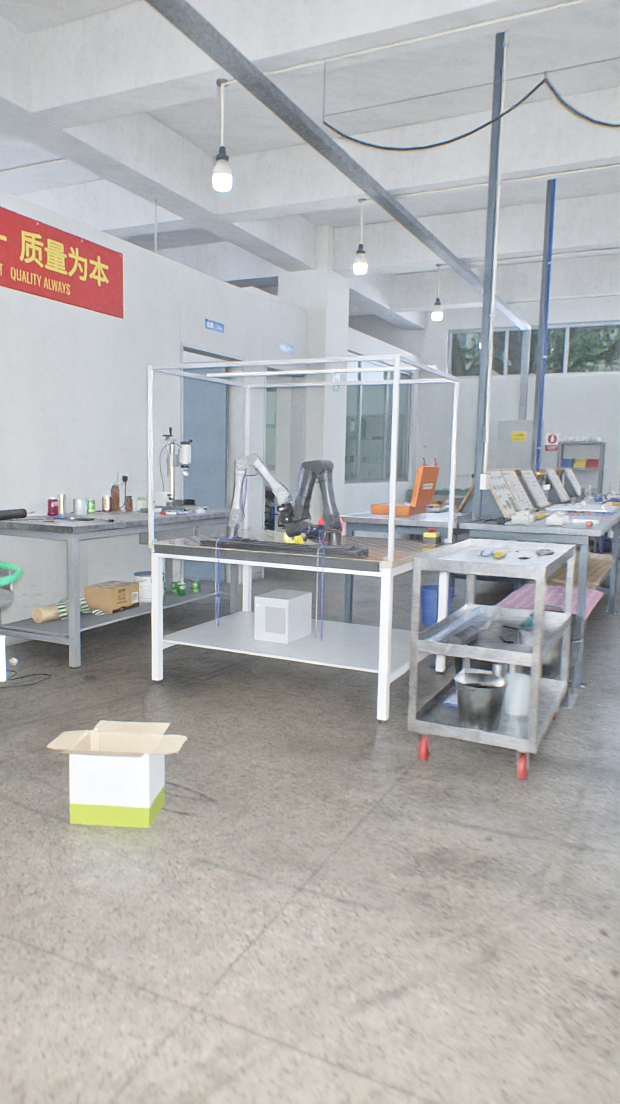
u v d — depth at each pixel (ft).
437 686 13.314
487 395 14.279
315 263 26.291
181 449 18.228
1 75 14.158
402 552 12.166
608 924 6.523
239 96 16.988
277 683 13.302
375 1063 4.972
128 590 16.497
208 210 20.374
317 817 8.346
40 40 14.566
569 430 35.300
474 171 17.672
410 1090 4.767
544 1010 5.485
